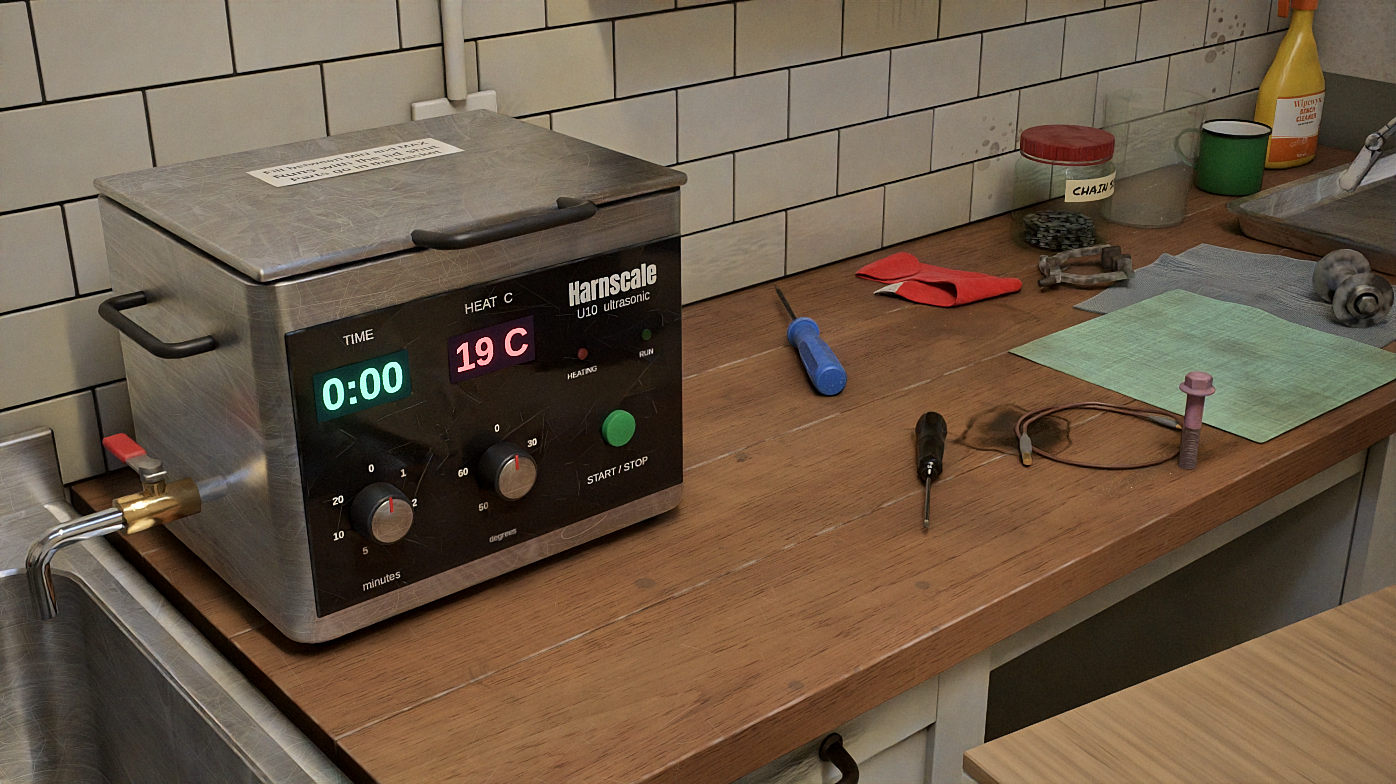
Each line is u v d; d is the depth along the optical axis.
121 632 1.081
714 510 1.228
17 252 1.187
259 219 1.012
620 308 1.099
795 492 1.255
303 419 0.964
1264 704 1.141
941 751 1.154
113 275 1.116
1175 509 1.225
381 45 1.327
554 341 1.071
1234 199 1.993
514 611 1.092
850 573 1.137
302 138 1.307
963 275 1.721
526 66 1.426
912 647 1.054
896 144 1.770
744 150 1.630
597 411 1.115
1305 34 2.065
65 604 1.158
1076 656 1.863
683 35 1.529
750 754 0.978
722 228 1.641
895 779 1.141
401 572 1.048
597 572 1.141
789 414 1.394
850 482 1.271
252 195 1.062
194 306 1.008
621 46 1.486
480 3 1.376
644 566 1.148
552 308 1.061
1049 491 1.253
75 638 1.166
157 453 1.143
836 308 1.640
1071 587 1.160
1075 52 1.925
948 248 1.820
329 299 0.953
